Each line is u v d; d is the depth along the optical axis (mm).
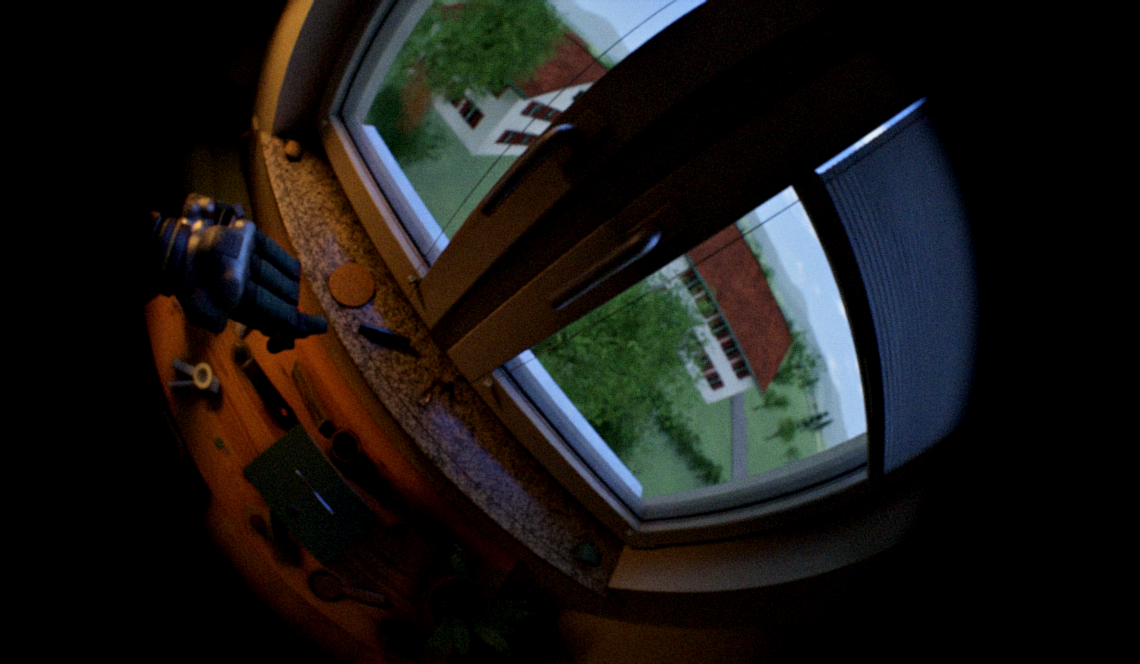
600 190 311
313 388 507
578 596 686
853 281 188
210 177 376
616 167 293
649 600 486
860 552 192
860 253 180
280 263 257
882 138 124
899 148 115
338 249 475
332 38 311
